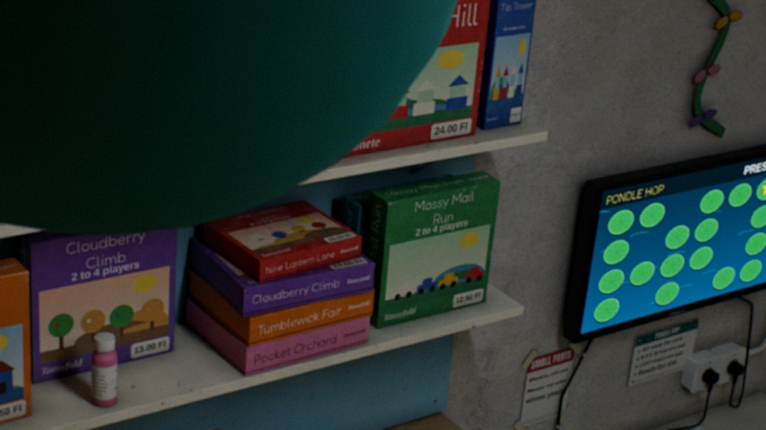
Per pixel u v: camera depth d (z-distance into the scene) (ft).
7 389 6.688
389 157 7.336
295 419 8.615
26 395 6.765
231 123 1.343
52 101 1.272
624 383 10.427
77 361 7.188
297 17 1.294
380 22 1.378
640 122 9.438
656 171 9.417
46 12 1.220
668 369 10.649
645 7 9.049
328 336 7.580
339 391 8.741
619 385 10.401
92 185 1.372
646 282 9.736
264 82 1.324
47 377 7.122
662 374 10.629
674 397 10.862
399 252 7.809
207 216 1.513
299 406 8.593
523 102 8.742
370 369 8.824
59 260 6.904
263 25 1.282
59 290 6.969
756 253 10.355
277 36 1.296
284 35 1.298
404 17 1.408
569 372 9.992
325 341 7.581
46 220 1.453
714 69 9.569
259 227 7.529
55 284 6.943
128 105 1.284
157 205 1.431
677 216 9.659
